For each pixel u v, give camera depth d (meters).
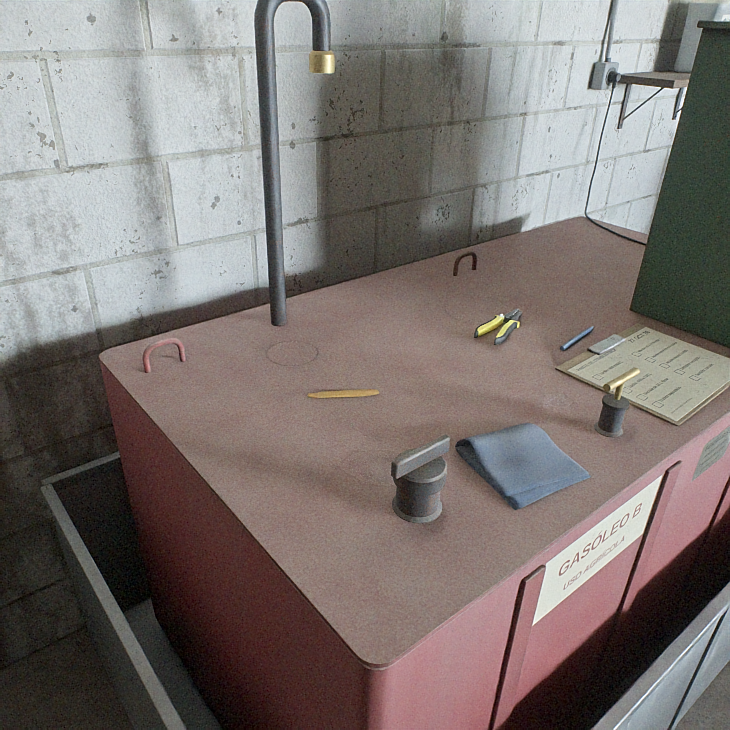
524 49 1.870
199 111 1.335
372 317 1.393
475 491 0.904
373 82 1.581
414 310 1.430
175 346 1.255
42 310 1.298
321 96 1.505
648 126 2.477
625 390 1.144
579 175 2.316
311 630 0.757
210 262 1.498
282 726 0.981
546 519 0.859
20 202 1.191
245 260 1.558
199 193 1.409
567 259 1.744
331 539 0.817
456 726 0.878
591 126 2.238
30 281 1.263
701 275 1.305
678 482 1.081
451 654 0.762
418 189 1.831
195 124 1.341
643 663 1.605
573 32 1.977
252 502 0.873
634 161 2.518
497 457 0.952
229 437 1.000
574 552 0.890
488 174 1.997
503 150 1.996
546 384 1.165
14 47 1.087
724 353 1.289
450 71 1.724
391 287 1.542
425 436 1.016
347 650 0.690
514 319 1.379
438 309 1.438
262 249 1.576
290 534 0.823
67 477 1.417
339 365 1.206
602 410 1.027
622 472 0.950
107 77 1.198
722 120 1.188
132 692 1.231
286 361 1.214
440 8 1.617
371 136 1.647
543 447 0.972
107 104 1.217
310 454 0.968
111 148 1.254
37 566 1.540
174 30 1.238
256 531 0.826
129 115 1.250
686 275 1.329
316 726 0.851
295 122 1.489
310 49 1.440
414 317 1.398
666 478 1.008
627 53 2.197
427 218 1.904
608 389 0.972
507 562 0.791
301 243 1.644
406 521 0.849
